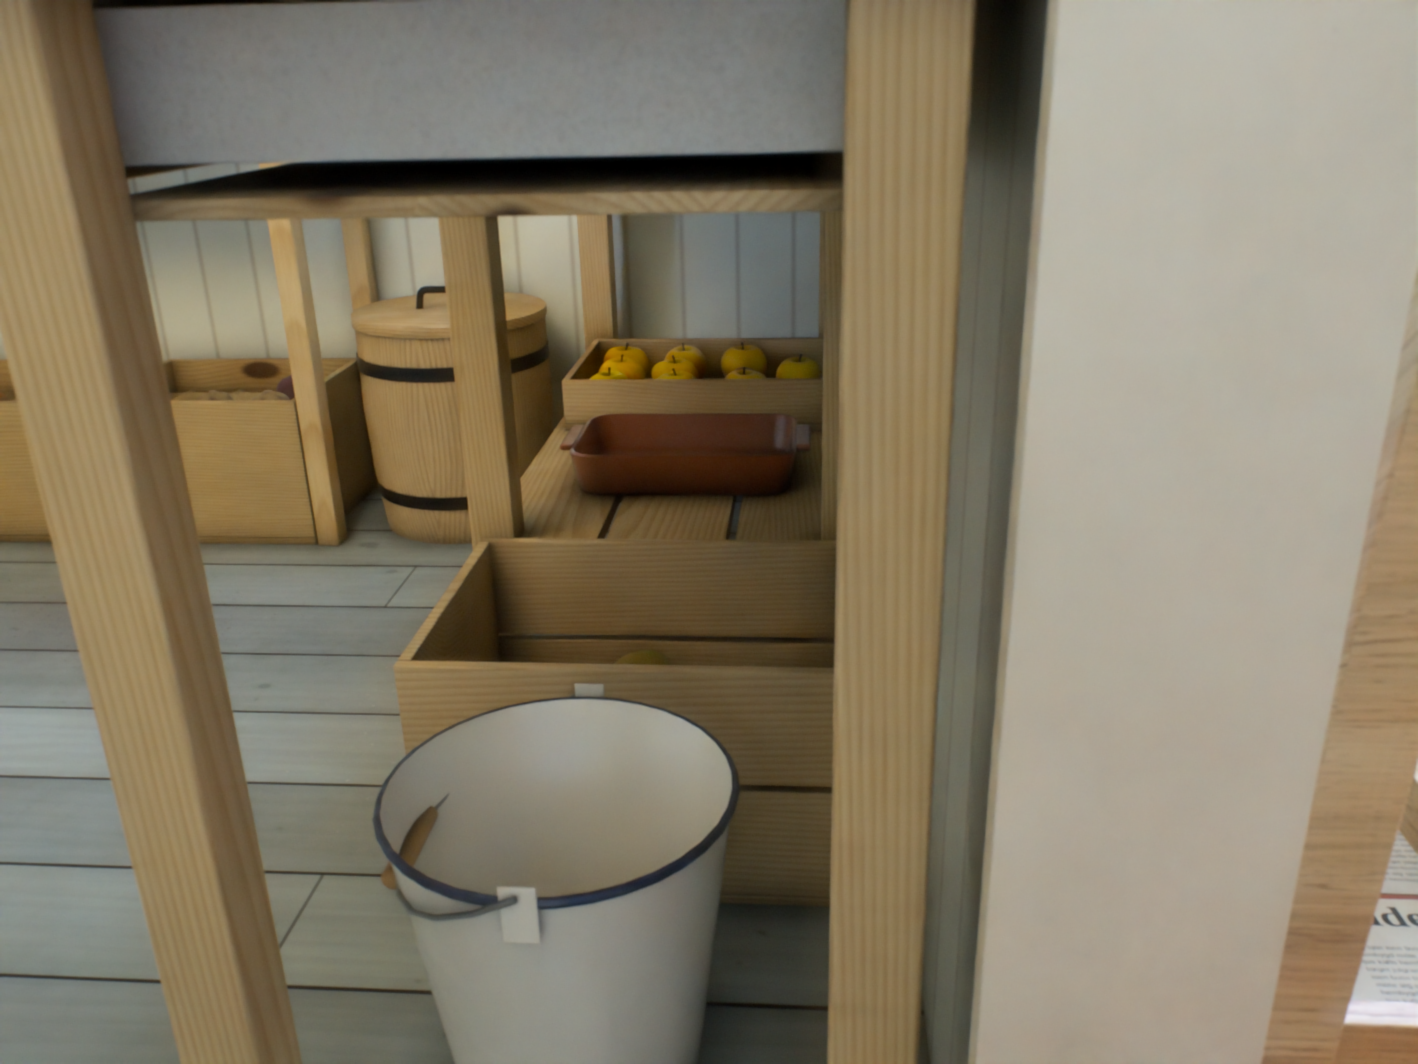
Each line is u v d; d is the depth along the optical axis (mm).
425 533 1933
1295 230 415
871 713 591
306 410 1853
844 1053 674
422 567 1846
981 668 662
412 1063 925
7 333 553
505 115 575
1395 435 507
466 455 1295
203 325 2151
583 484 1476
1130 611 474
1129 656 481
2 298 546
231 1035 707
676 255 2037
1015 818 514
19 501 1958
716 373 1970
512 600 1315
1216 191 413
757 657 1317
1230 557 462
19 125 516
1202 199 414
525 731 962
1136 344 434
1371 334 427
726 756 878
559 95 570
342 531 1948
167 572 608
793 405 1703
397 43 567
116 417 564
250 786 1290
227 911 674
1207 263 422
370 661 1557
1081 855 518
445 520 1913
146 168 659
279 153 591
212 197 580
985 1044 562
